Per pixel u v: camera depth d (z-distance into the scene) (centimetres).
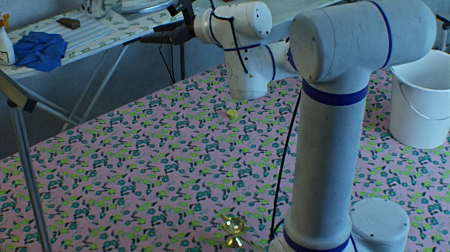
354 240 157.6
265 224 201.7
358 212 162.9
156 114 248.3
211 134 238.1
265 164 224.5
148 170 222.5
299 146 138.3
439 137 227.8
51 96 322.2
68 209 207.3
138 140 235.7
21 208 207.6
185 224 202.0
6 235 197.9
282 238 156.7
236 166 223.8
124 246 194.7
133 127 241.9
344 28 118.7
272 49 178.7
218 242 195.8
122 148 232.1
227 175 220.2
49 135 332.4
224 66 275.1
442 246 192.5
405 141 230.9
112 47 301.0
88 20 286.0
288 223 152.5
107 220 203.4
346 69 121.4
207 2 323.7
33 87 313.1
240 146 232.5
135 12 291.5
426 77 238.7
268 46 179.6
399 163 224.0
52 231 199.5
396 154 227.9
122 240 196.6
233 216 204.6
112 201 210.3
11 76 253.5
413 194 211.3
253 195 212.2
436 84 238.0
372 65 123.3
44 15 298.6
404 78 238.3
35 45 267.4
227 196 212.0
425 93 215.0
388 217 161.2
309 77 123.1
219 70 272.7
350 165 137.2
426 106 218.1
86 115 298.2
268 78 179.4
